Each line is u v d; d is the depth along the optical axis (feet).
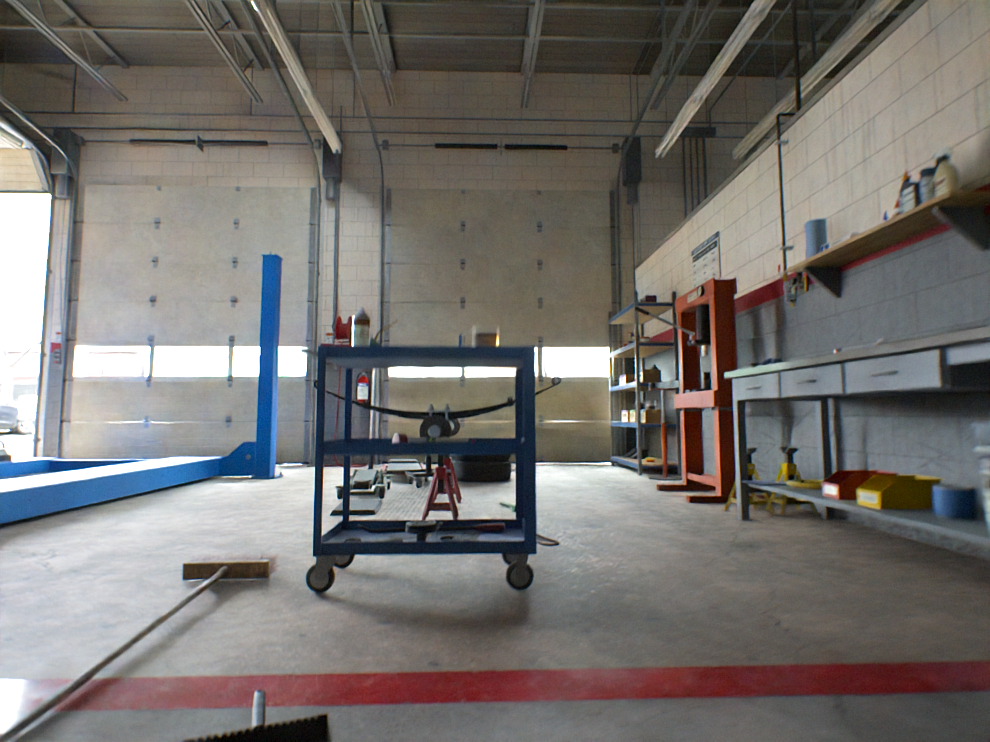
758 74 25.942
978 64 7.948
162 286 24.182
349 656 4.682
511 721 3.672
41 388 23.711
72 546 8.709
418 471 16.926
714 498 13.021
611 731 3.553
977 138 7.962
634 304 19.637
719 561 7.742
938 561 7.723
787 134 12.815
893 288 9.559
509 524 7.723
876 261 9.965
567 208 25.053
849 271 10.684
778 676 4.297
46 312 23.982
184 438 23.642
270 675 4.327
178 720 3.691
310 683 4.196
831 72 25.801
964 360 5.932
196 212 24.509
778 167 12.799
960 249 8.239
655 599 6.133
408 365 7.415
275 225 24.596
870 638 5.044
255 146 25.076
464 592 6.389
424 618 5.564
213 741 3.243
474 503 12.997
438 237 24.760
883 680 4.229
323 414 6.409
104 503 13.088
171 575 7.097
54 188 24.429
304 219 24.638
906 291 9.271
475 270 24.681
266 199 24.651
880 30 23.001
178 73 25.264
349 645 4.908
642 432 23.907
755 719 3.692
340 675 4.325
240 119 25.165
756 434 14.212
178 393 23.800
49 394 23.829
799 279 11.929
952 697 3.977
